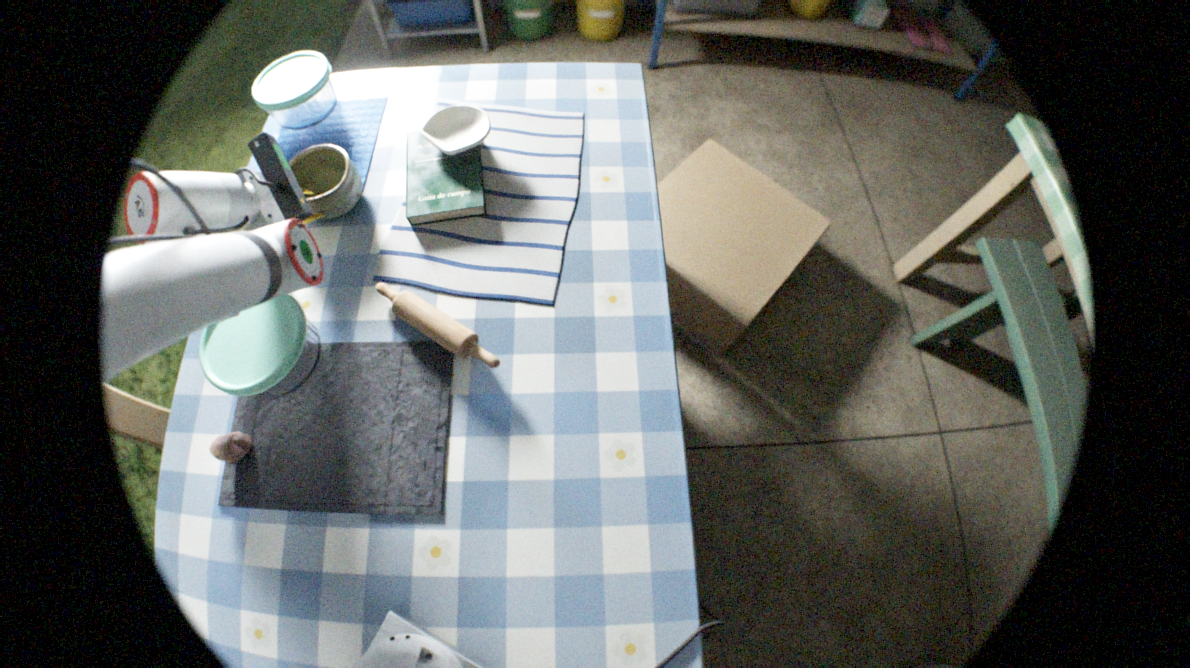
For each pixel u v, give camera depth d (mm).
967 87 1963
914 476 1317
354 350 628
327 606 503
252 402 592
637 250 714
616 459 588
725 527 1250
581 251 710
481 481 571
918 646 1120
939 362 1471
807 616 1160
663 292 687
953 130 1951
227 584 500
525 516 557
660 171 1739
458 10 1826
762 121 1876
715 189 1388
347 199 686
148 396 1342
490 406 609
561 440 595
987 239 1148
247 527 531
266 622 488
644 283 692
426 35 2040
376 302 663
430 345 635
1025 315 1058
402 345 634
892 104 1986
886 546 1235
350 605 505
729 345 1359
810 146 1833
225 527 528
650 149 798
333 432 582
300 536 533
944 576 1199
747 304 1236
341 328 645
